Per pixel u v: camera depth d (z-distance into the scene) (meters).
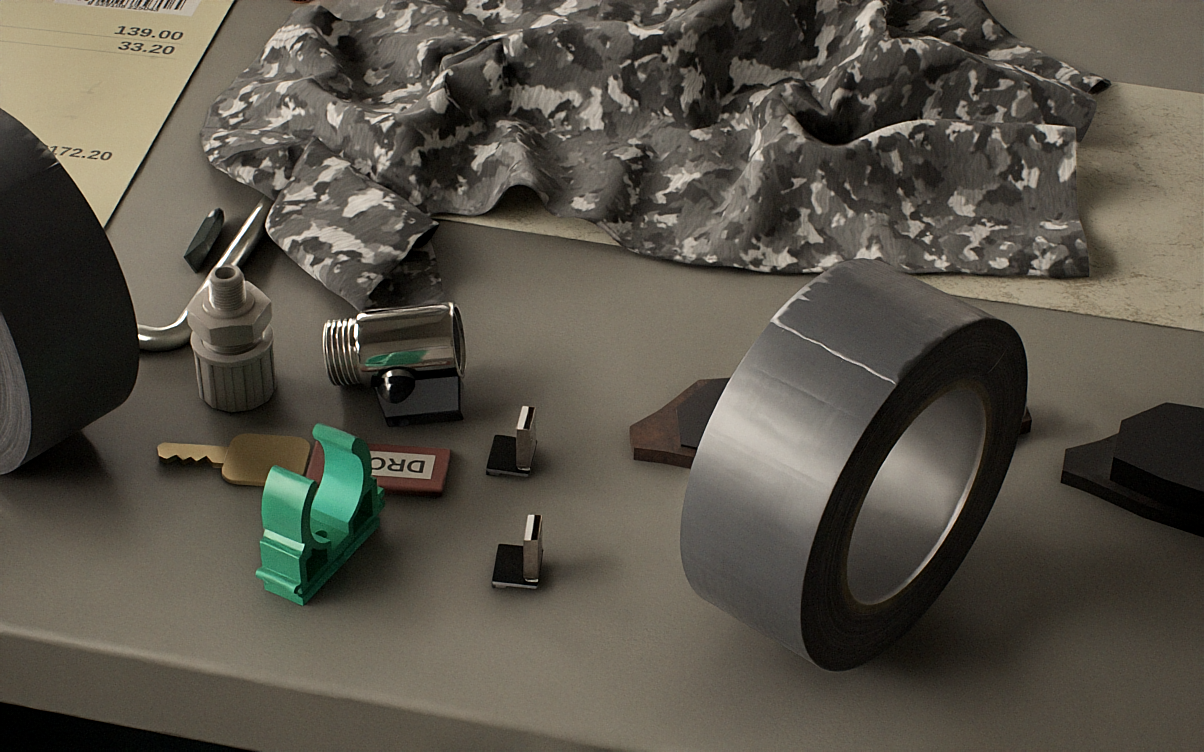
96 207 1.041
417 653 0.846
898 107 1.076
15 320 0.839
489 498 0.906
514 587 0.870
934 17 1.150
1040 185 1.044
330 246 0.999
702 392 0.941
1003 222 1.032
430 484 0.905
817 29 1.097
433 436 0.932
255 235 1.016
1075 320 0.987
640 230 1.026
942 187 1.045
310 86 1.078
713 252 1.011
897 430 0.777
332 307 0.992
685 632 0.854
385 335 0.932
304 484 0.839
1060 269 1.004
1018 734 0.818
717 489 0.782
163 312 0.989
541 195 1.021
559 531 0.892
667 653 0.846
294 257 1.006
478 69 1.076
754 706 0.827
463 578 0.874
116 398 0.896
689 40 1.069
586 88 1.080
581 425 0.937
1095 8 1.170
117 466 0.918
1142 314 0.989
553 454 0.924
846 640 0.816
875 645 0.837
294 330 0.980
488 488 0.910
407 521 0.896
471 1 1.161
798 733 0.818
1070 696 0.831
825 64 1.092
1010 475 0.916
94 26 1.152
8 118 0.867
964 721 0.822
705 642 0.850
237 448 0.921
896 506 0.855
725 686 0.834
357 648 0.847
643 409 0.944
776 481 0.769
